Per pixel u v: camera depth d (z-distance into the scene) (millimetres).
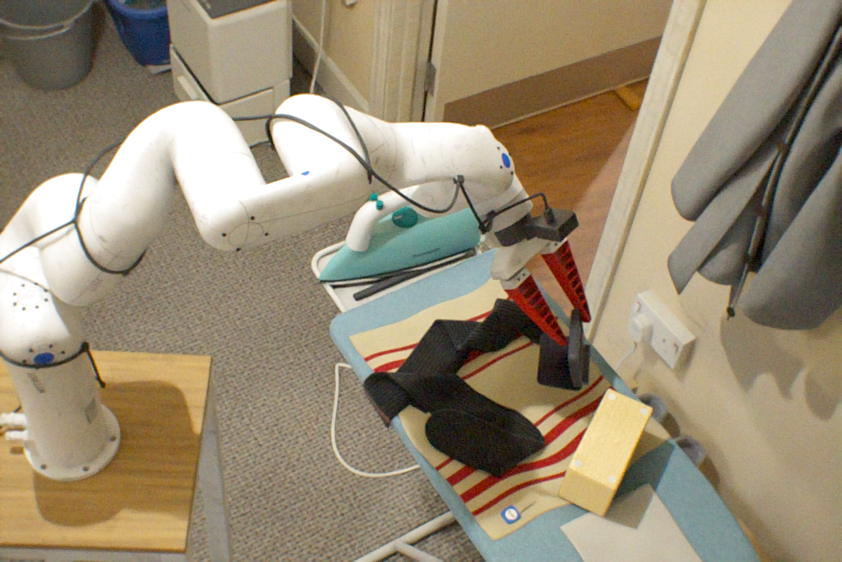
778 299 1710
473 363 1683
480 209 1518
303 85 3341
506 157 1417
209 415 1706
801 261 1649
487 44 2993
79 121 3174
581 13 3092
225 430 2574
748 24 1785
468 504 1533
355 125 1242
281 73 3006
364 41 3009
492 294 1770
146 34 3188
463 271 1797
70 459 1485
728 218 1723
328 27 3176
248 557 2382
